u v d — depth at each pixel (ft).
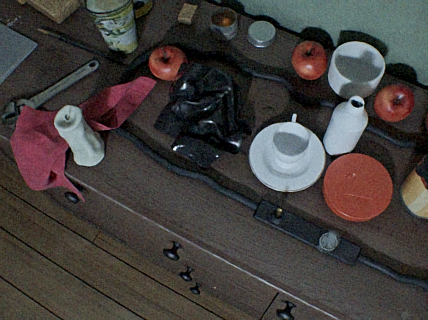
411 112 2.461
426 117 2.375
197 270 3.349
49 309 4.731
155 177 2.363
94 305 4.737
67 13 2.855
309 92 2.544
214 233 2.220
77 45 2.742
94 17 2.390
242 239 2.201
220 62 2.660
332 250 2.123
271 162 2.352
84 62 2.711
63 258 4.975
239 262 2.153
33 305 4.755
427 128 2.358
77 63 2.711
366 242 2.163
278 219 2.190
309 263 2.134
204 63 2.662
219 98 2.358
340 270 2.111
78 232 5.102
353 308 2.031
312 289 2.080
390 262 2.114
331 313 2.028
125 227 3.354
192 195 2.311
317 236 2.156
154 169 2.383
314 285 2.088
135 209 2.292
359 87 2.293
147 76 2.641
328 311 2.032
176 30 2.783
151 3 2.874
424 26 2.214
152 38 2.764
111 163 2.409
